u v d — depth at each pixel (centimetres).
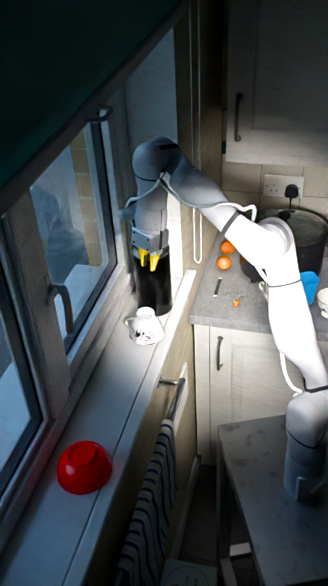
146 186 129.8
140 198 130.8
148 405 139.0
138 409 137.2
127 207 140.3
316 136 175.8
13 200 66.3
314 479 146.0
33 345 115.3
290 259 128.0
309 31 159.5
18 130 67.5
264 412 216.3
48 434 126.1
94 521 115.7
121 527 142.2
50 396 124.5
